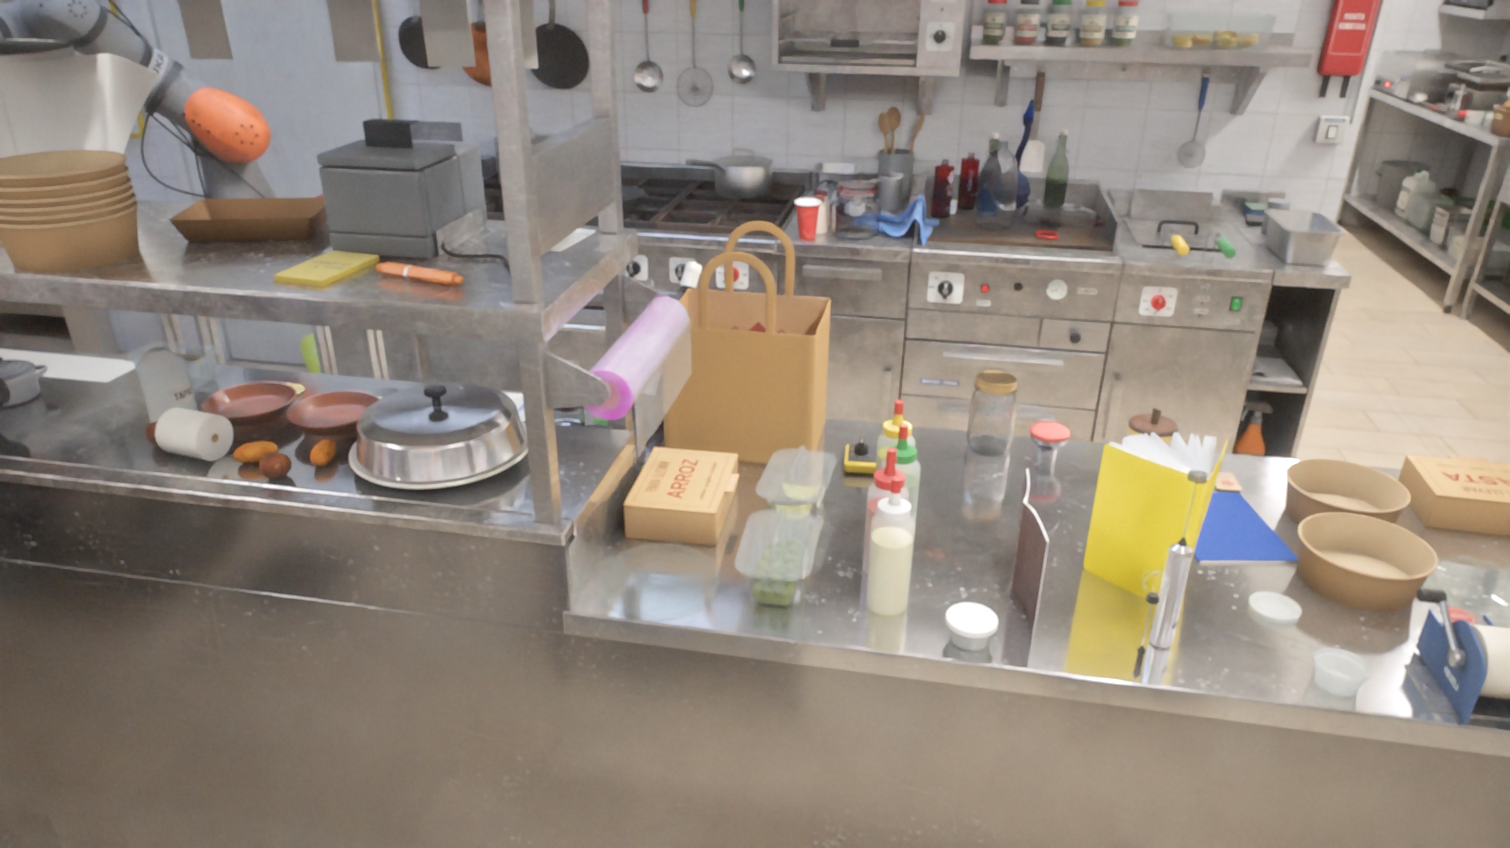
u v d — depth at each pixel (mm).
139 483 1488
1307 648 1364
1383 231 6728
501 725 1555
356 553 1463
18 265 1361
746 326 1935
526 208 1203
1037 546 1380
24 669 1716
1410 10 6277
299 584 1511
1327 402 4247
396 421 1488
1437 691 1283
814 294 3158
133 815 1831
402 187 1368
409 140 1405
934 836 1480
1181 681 1302
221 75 4015
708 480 1647
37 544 1582
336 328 3550
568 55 3636
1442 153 6575
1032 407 3176
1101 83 3414
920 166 3644
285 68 3951
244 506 1458
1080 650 1357
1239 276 2864
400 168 1358
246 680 1622
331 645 1552
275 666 1595
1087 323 3032
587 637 1447
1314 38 3239
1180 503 1381
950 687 1361
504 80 1142
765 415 1783
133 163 4259
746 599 1457
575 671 1479
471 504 1445
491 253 1448
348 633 1534
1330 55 3213
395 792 1667
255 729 1668
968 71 3478
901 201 3442
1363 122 6525
